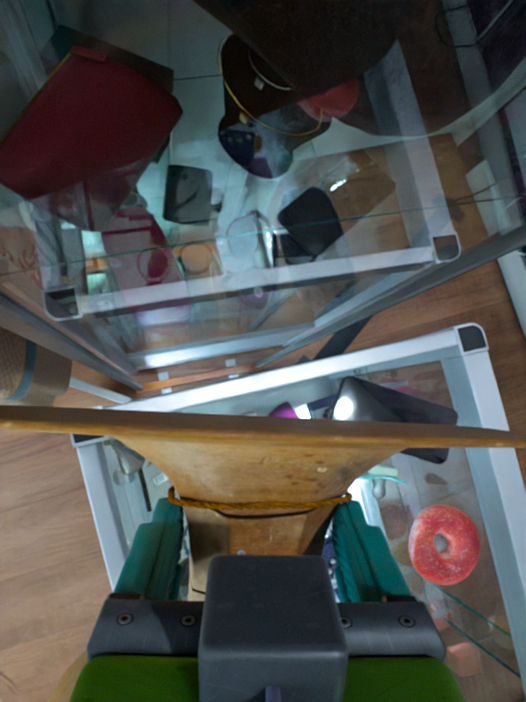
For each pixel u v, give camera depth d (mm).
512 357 1608
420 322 1572
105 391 1342
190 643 127
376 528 197
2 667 1290
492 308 1616
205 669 100
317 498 207
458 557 550
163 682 113
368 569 173
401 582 165
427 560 546
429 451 575
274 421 235
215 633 104
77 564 1348
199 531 208
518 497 595
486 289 1620
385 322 1554
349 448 200
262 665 100
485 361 607
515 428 1584
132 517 1383
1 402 687
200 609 139
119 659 120
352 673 117
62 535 1351
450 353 627
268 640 102
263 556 131
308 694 102
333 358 578
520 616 603
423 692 111
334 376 1088
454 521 556
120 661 119
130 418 205
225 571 125
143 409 541
